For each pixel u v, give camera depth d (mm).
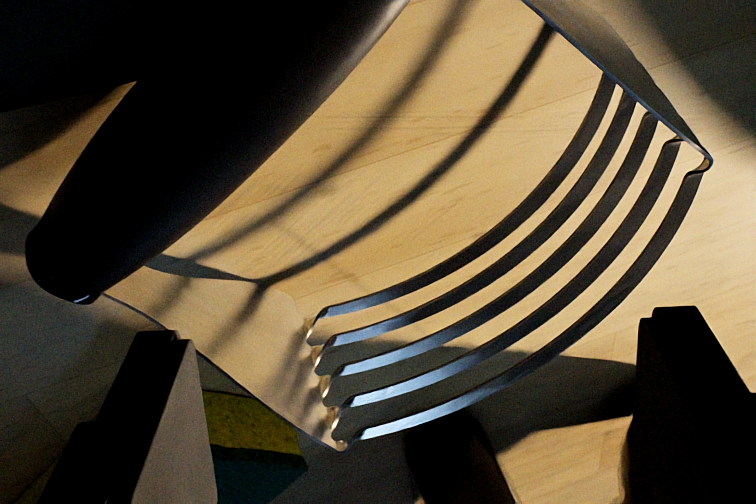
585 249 293
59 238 181
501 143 241
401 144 228
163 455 114
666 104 194
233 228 231
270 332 237
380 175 234
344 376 301
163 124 166
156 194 172
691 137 187
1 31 166
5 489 284
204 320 217
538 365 230
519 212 249
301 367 239
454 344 309
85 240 179
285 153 217
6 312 226
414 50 207
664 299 336
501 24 210
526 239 242
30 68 174
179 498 121
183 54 166
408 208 248
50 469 279
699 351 118
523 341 324
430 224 256
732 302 357
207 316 219
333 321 276
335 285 263
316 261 251
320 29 157
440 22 203
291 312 253
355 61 165
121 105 177
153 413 115
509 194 258
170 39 179
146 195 172
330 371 296
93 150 179
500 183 253
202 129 165
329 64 162
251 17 158
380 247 256
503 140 240
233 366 215
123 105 176
